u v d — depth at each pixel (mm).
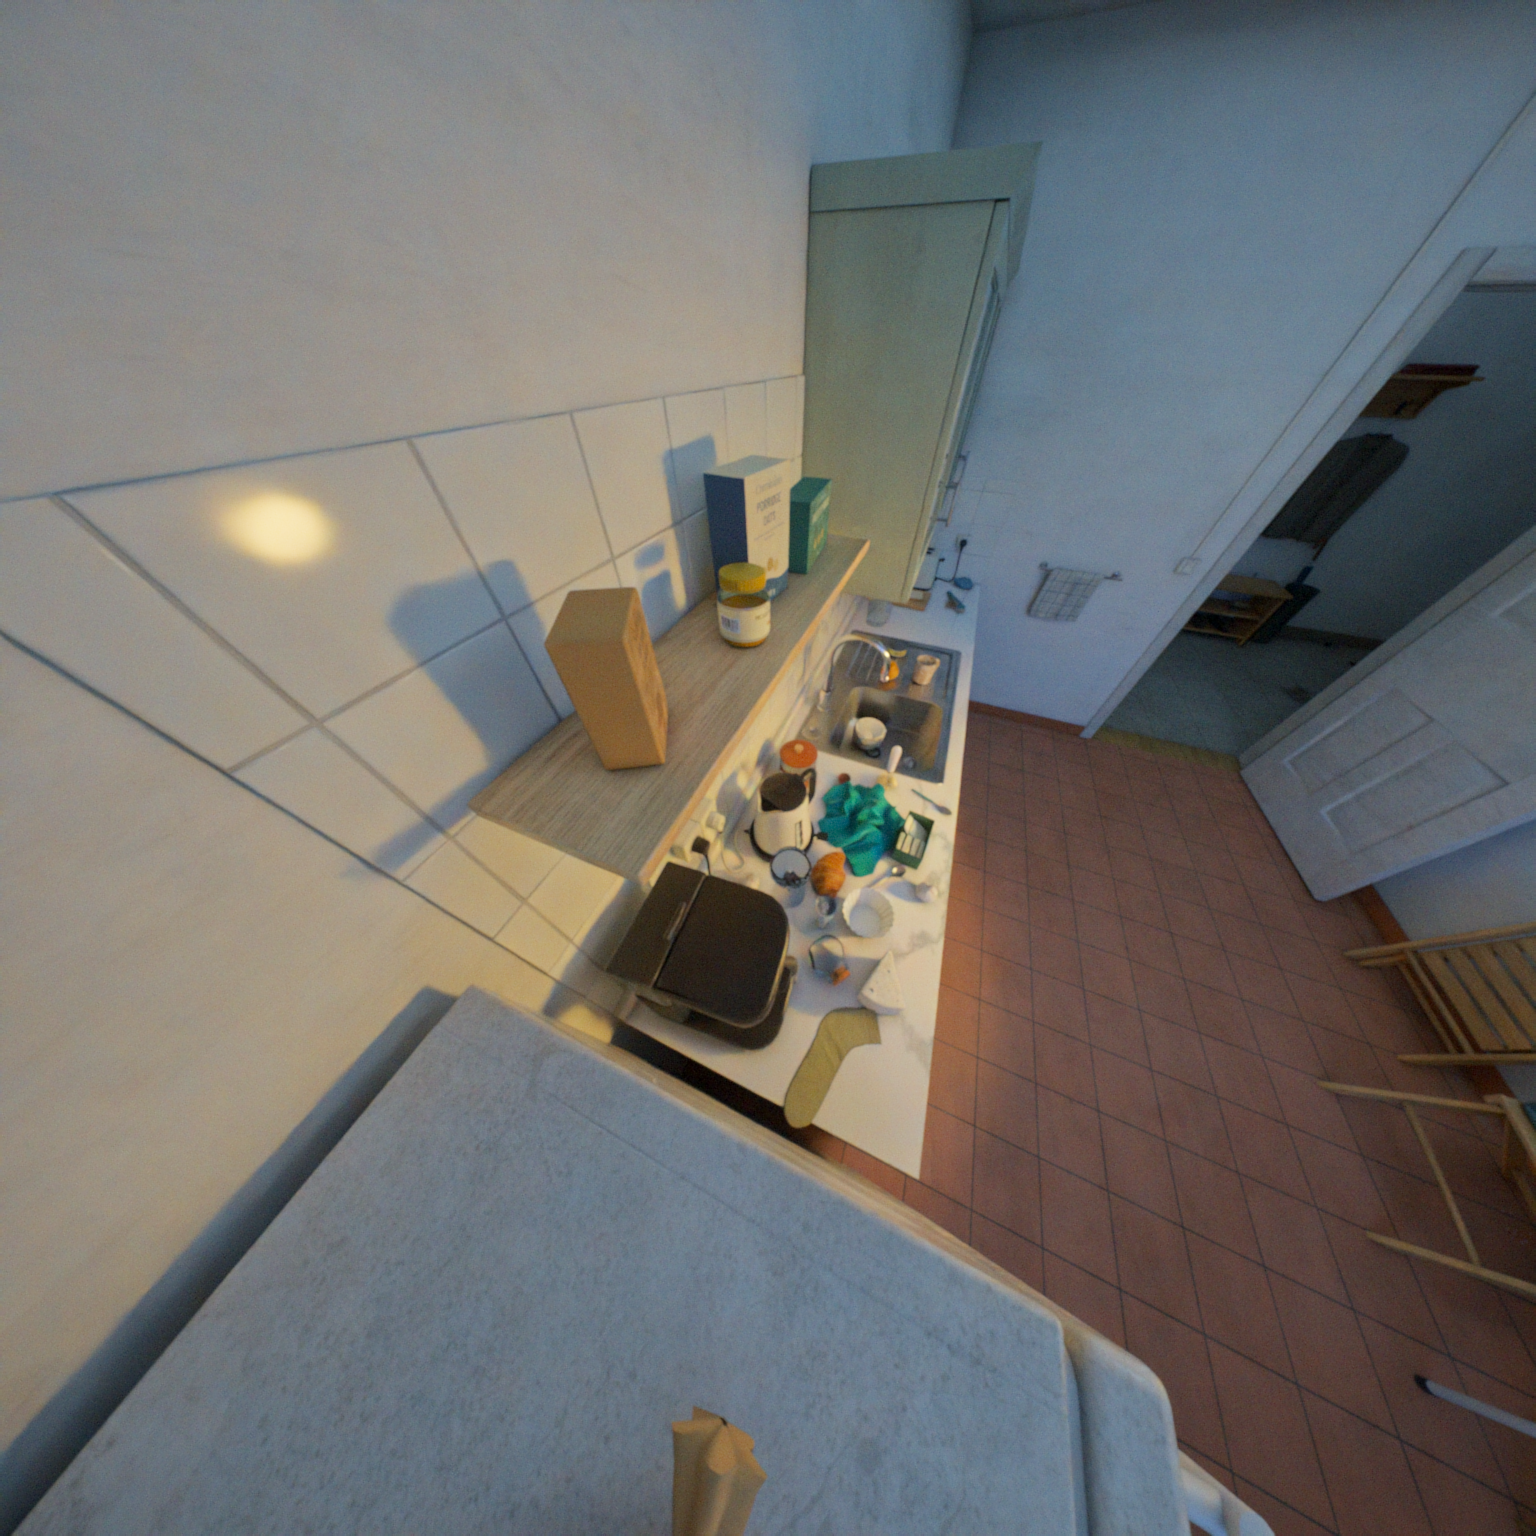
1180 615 2044
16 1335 222
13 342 156
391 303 247
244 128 187
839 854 1053
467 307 282
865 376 767
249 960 269
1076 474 1843
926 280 659
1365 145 1150
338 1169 307
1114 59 1197
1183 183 1287
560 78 295
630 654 308
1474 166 1117
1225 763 2536
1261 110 1170
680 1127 325
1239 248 1326
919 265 651
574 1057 356
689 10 373
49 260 158
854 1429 235
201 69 175
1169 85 1193
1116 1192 1253
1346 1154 1317
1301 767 2132
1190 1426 983
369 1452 229
